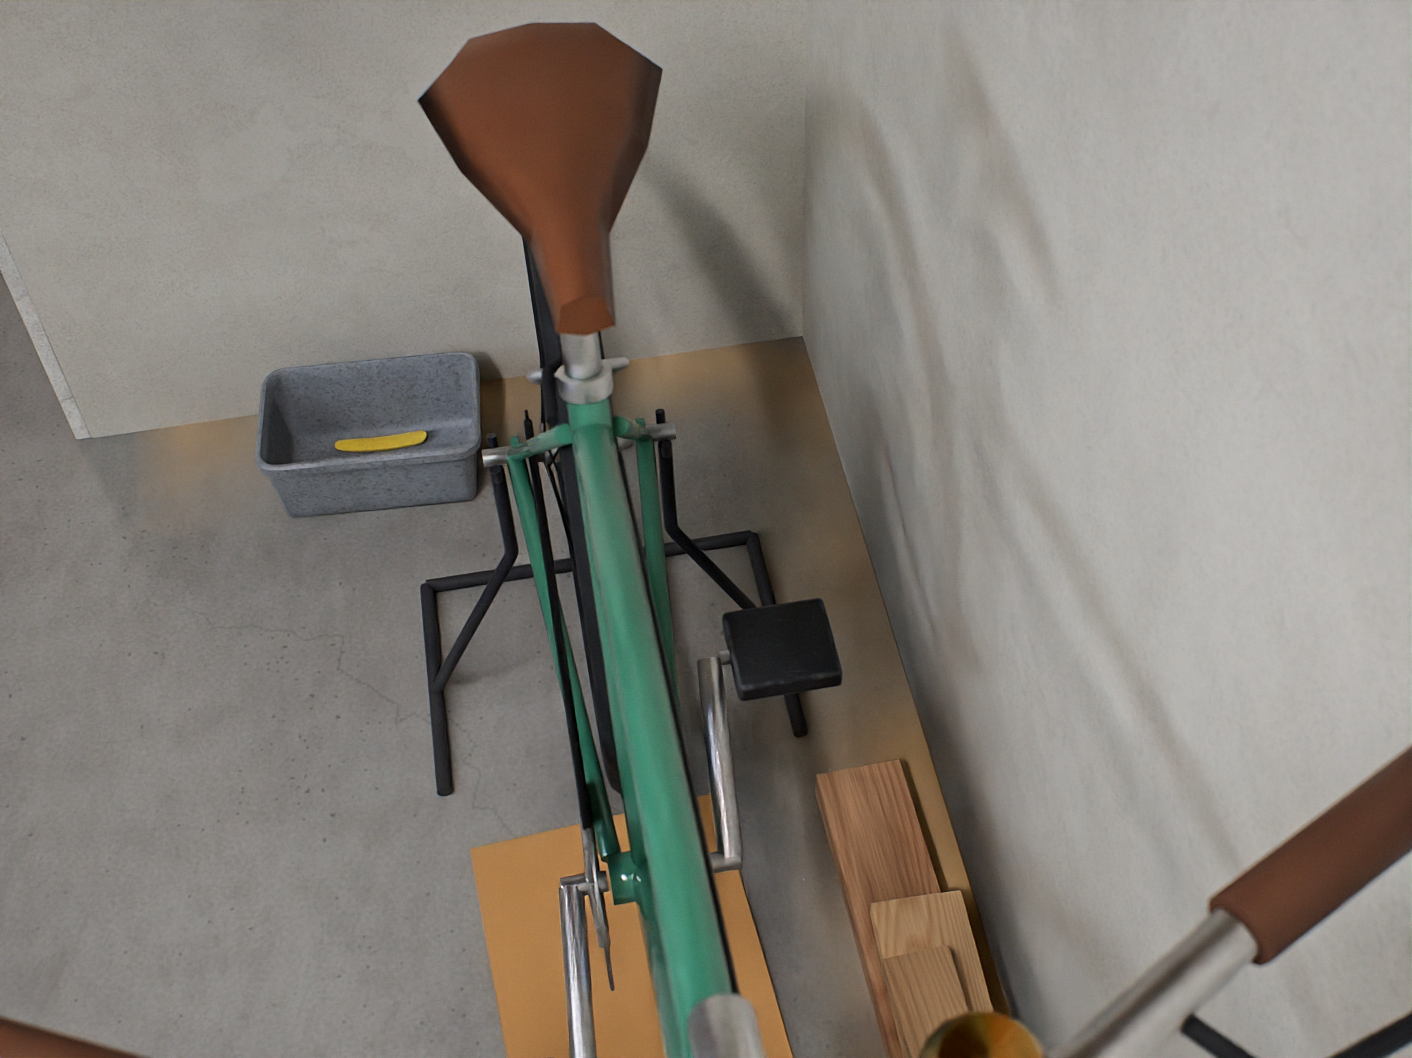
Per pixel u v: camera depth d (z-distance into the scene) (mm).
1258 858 959
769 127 2004
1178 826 1083
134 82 1820
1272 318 835
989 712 1541
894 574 1884
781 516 2062
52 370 2089
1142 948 1196
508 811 1809
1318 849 642
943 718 1742
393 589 2008
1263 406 861
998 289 1304
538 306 1347
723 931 850
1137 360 1029
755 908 1727
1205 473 950
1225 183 866
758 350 2249
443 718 1871
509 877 1752
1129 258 1017
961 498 1523
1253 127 824
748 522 2058
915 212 1532
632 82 1122
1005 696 1474
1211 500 947
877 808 1752
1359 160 727
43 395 2236
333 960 1704
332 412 2143
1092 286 1090
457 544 2050
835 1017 1649
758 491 2089
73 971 1705
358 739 1874
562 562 2004
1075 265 1117
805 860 1760
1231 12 829
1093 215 1068
